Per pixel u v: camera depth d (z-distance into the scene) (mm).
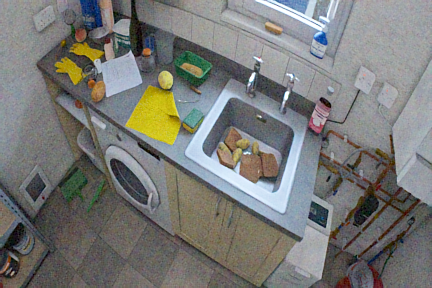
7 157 1216
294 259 1253
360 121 1159
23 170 1378
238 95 1288
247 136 1373
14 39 1052
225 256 1409
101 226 1680
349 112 1167
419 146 756
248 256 1276
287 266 1288
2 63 1023
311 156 1125
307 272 1222
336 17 999
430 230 1147
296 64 1166
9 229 1042
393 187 1255
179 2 1283
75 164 1930
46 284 1329
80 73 1221
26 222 1164
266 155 1245
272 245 1085
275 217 926
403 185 849
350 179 1368
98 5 1583
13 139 1235
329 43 1087
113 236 1658
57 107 1553
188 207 1272
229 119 1360
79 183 1835
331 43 1085
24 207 1450
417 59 828
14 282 1192
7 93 1109
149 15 1420
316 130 1182
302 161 1100
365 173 1316
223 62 1366
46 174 1628
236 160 1232
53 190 1748
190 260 1662
